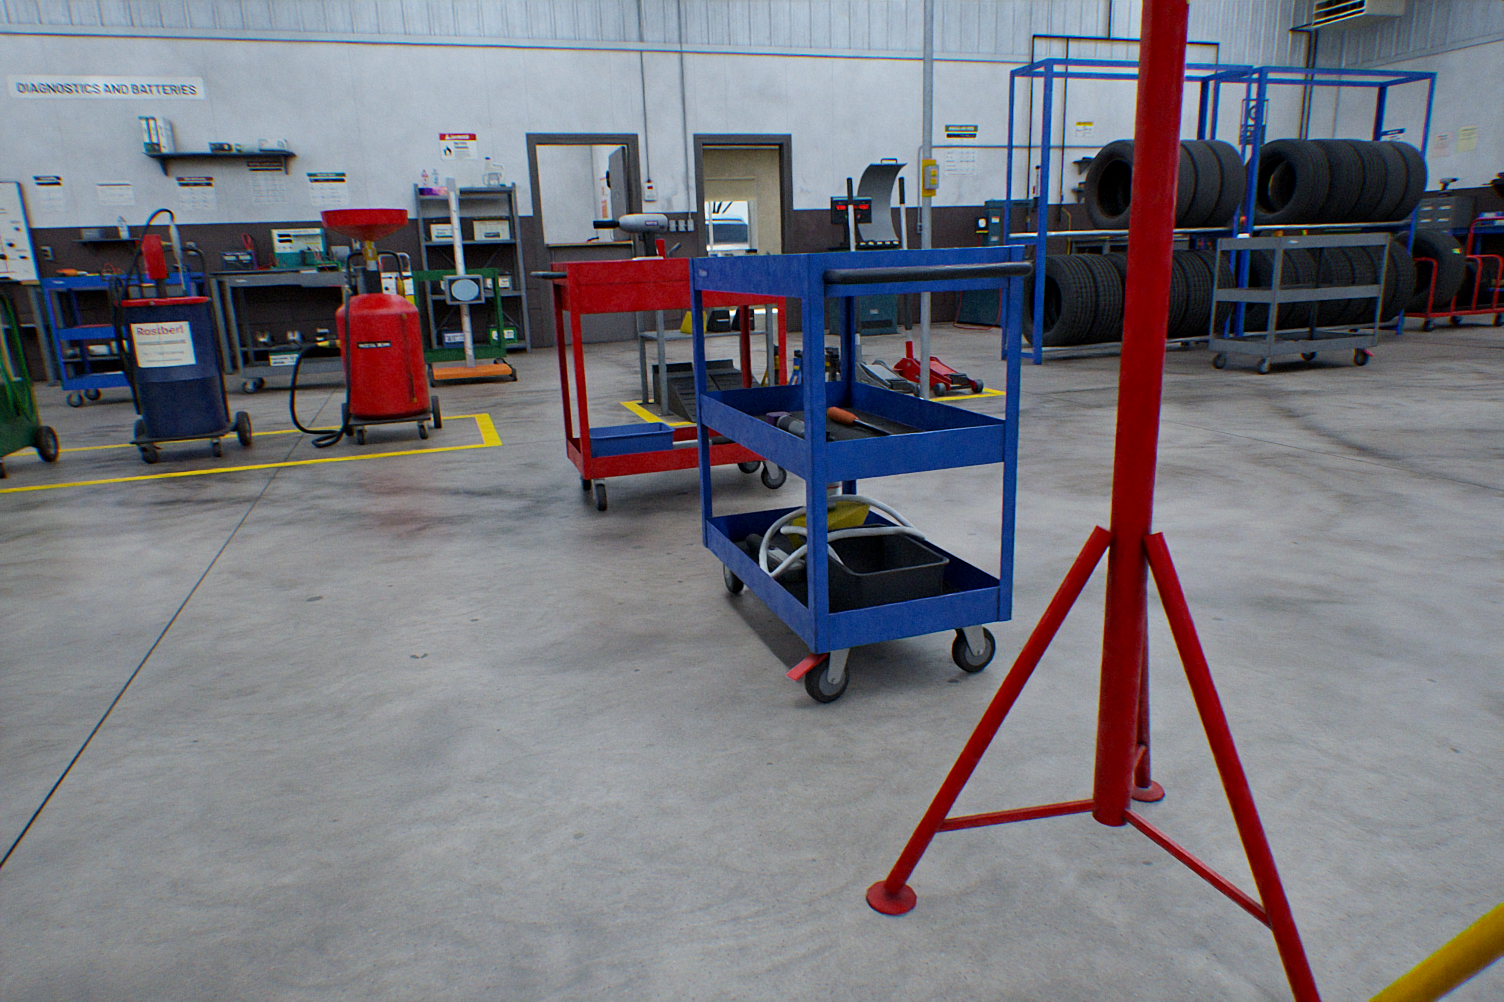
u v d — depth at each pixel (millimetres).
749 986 1137
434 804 1549
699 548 2861
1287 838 1376
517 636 2237
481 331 9602
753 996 1121
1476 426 4202
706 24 9632
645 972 1166
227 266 8565
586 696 1914
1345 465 3583
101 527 3366
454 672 2051
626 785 1584
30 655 2230
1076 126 11250
